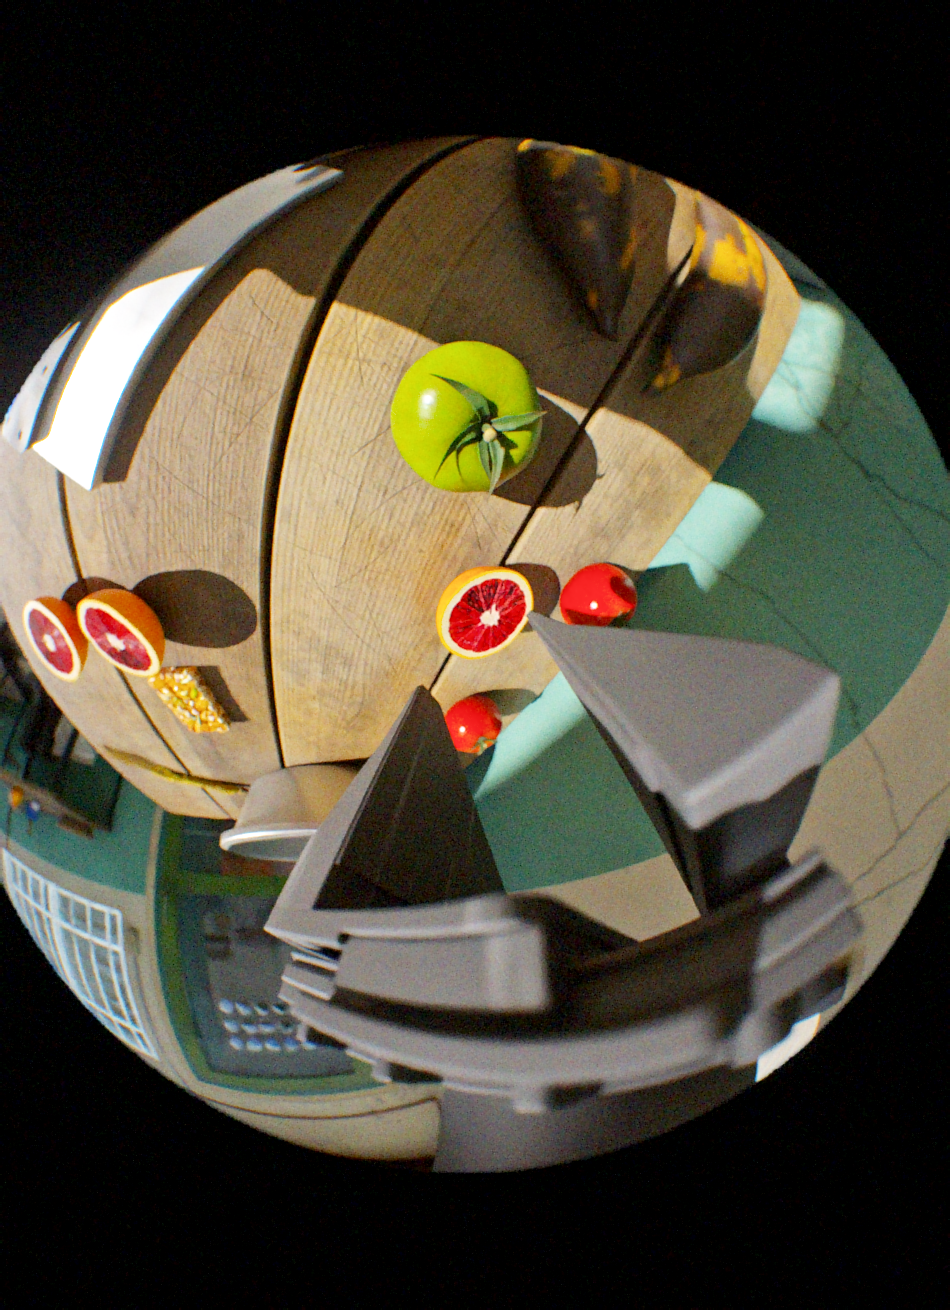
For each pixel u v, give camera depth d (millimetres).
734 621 170
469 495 146
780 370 82
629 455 144
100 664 121
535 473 145
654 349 89
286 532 129
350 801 56
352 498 129
